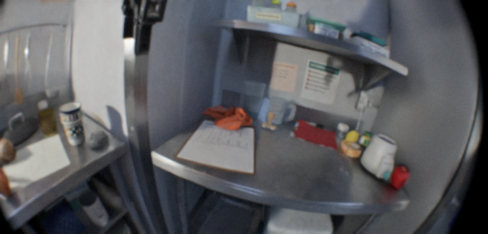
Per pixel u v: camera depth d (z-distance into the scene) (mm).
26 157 141
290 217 593
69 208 289
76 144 310
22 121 203
